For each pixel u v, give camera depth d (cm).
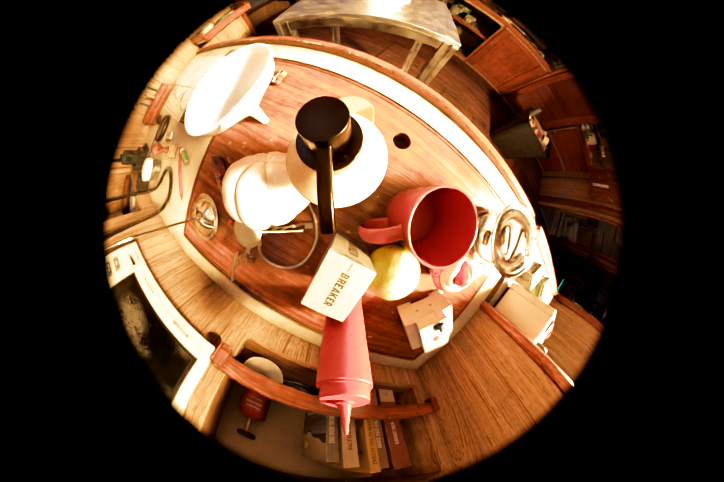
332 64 17.3
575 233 86.1
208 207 19.2
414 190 16.2
